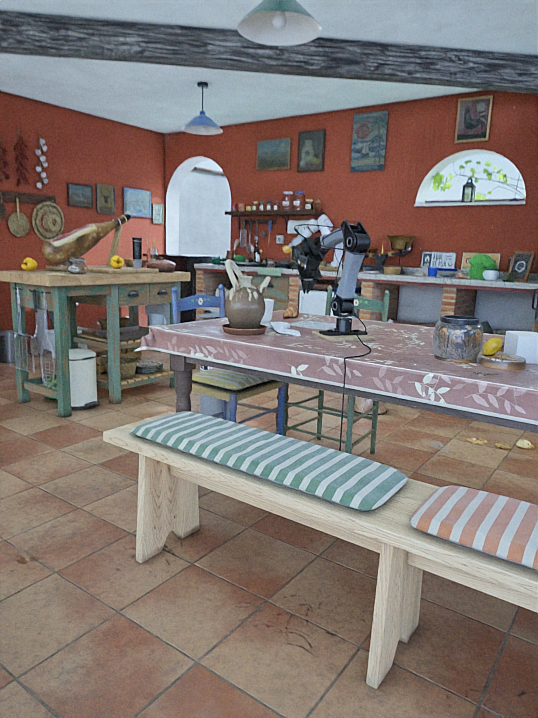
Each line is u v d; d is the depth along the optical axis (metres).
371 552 1.985
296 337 2.148
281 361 1.861
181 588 1.739
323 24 3.124
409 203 4.728
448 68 3.437
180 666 1.416
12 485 2.430
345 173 5.042
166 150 6.329
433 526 1.230
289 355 1.828
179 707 1.290
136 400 3.823
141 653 1.457
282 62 3.310
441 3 2.814
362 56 3.360
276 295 5.033
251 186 5.691
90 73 4.169
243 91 4.511
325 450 1.642
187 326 2.319
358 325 2.559
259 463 1.525
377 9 2.908
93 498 2.332
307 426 3.382
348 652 1.486
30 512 2.194
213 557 1.919
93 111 5.367
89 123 5.487
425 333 2.373
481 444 3.163
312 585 1.777
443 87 4.223
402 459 2.892
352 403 2.569
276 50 3.292
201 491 2.434
